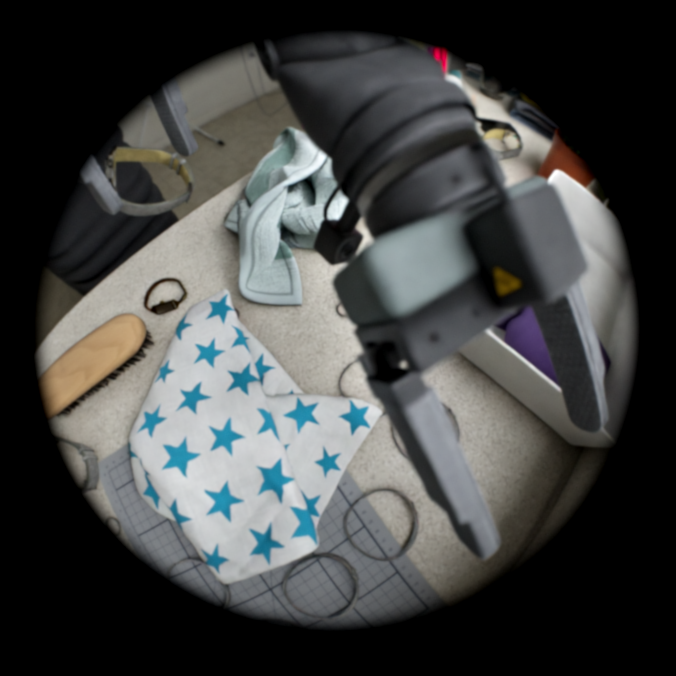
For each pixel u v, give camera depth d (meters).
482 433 0.250
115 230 0.440
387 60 0.091
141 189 0.453
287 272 0.306
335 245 0.171
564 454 0.240
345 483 0.230
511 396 0.264
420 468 0.111
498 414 0.257
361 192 0.111
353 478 0.234
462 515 0.099
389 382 0.097
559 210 0.078
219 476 0.206
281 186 0.274
